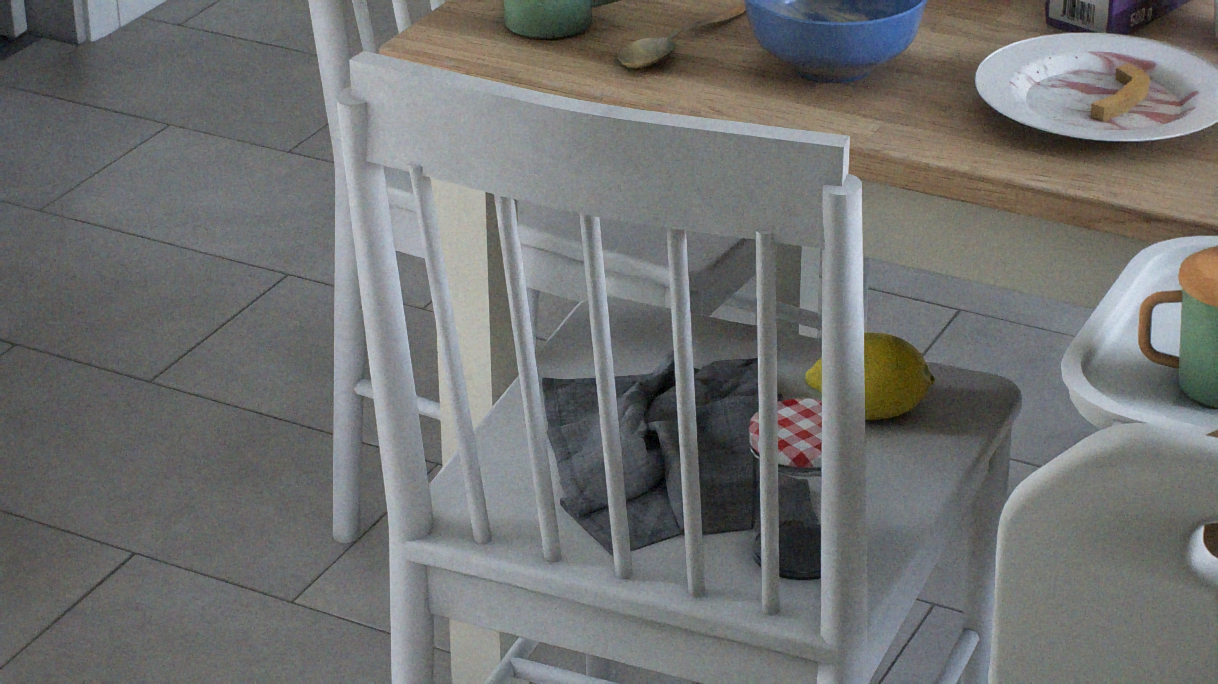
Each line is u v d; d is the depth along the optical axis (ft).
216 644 8.929
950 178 6.503
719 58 7.065
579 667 8.806
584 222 5.964
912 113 6.758
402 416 6.593
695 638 6.621
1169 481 4.453
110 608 9.113
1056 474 4.566
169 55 13.194
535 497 6.984
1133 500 4.513
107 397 10.333
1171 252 6.152
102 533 9.514
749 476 6.941
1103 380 5.744
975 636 7.806
